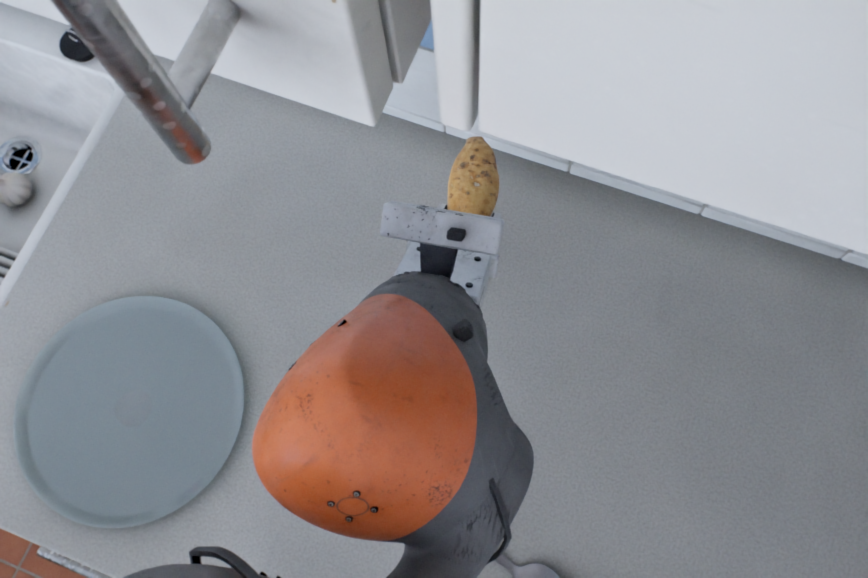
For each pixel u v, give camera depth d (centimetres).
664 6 16.2
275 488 39.8
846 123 17.4
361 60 22.3
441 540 43.2
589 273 81.9
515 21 18.4
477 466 41.5
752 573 71.9
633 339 79.4
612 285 81.3
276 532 74.9
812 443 75.4
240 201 86.3
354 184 86.4
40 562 161.7
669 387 77.7
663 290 80.9
